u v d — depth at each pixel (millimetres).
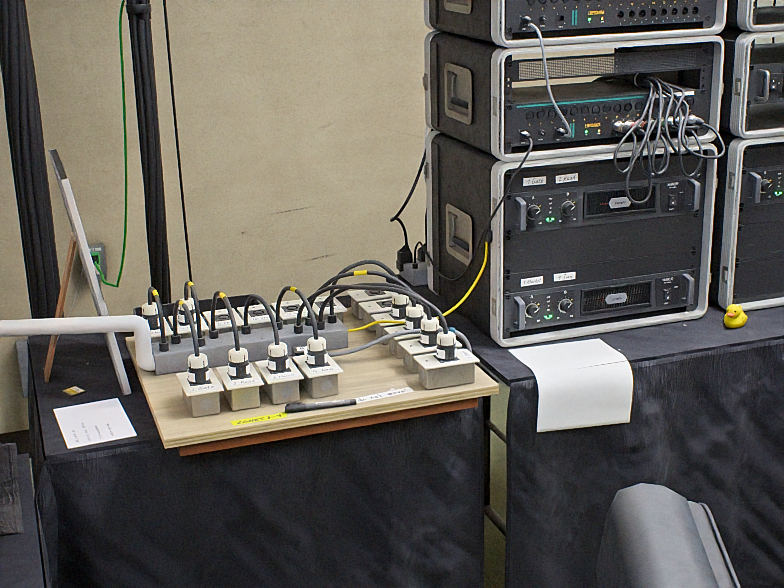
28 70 3078
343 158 3950
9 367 3773
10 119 3102
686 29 2487
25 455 2213
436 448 2448
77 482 2192
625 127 2442
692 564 1211
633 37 2419
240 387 2183
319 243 4010
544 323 2568
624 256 2590
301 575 2392
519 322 2511
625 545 1282
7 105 3090
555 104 2317
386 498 2419
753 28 2508
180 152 3757
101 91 3619
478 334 2617
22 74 3063
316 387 2242
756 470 2670
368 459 2402
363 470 2412
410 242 4125
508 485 2451
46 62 3540
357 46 3853
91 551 2228
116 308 3836
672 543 1247
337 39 3823
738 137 2614
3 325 2316
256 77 3769
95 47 3575
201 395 2167
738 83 2540
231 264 3925
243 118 3794
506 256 2489
